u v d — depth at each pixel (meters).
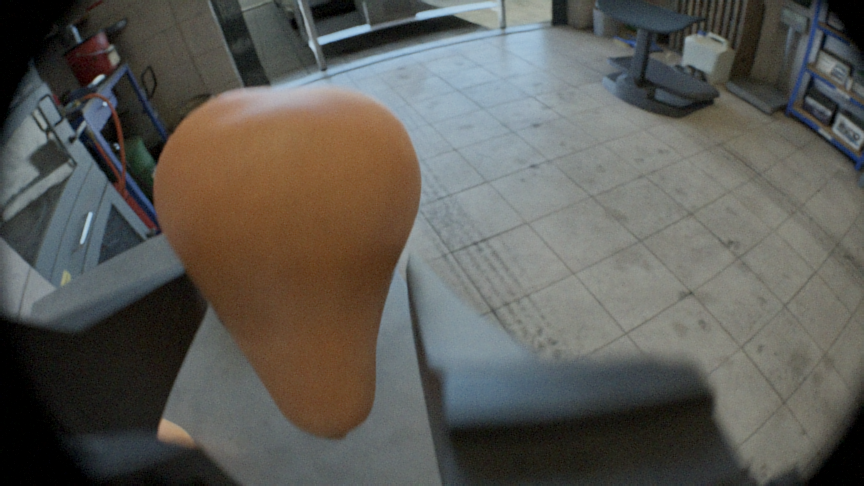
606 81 2.119
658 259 1.282
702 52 2.045
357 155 0.075
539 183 1.597
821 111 1.623
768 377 0.901
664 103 1.907
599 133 1.809
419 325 0.068
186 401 0.250
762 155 1.624
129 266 0.360
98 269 0.363
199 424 0.236
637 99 1.938
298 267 0.075
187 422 0.236
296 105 0.072
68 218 0.660
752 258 1.220
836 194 1.381
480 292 1.273
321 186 0.071
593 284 1.246
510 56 2.526
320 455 0.222
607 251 1.330
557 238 1.393
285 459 0.219
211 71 2.030
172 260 0.360
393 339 0.283
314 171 0.070
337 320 0.089
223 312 0.083
